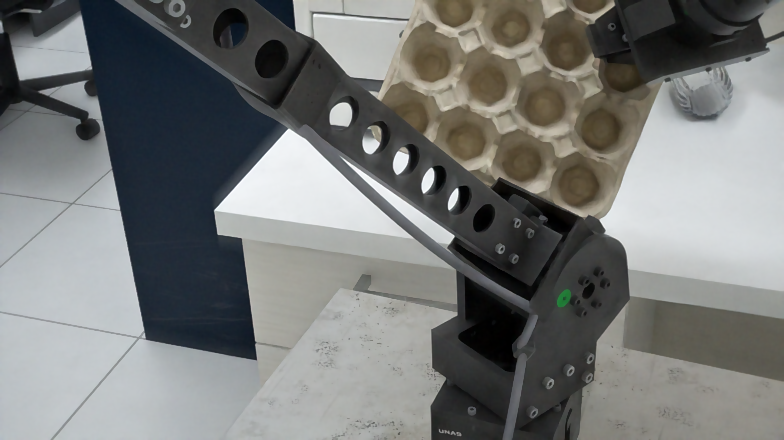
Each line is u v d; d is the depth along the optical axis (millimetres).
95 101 3200
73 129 3037
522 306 622
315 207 1107
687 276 972
